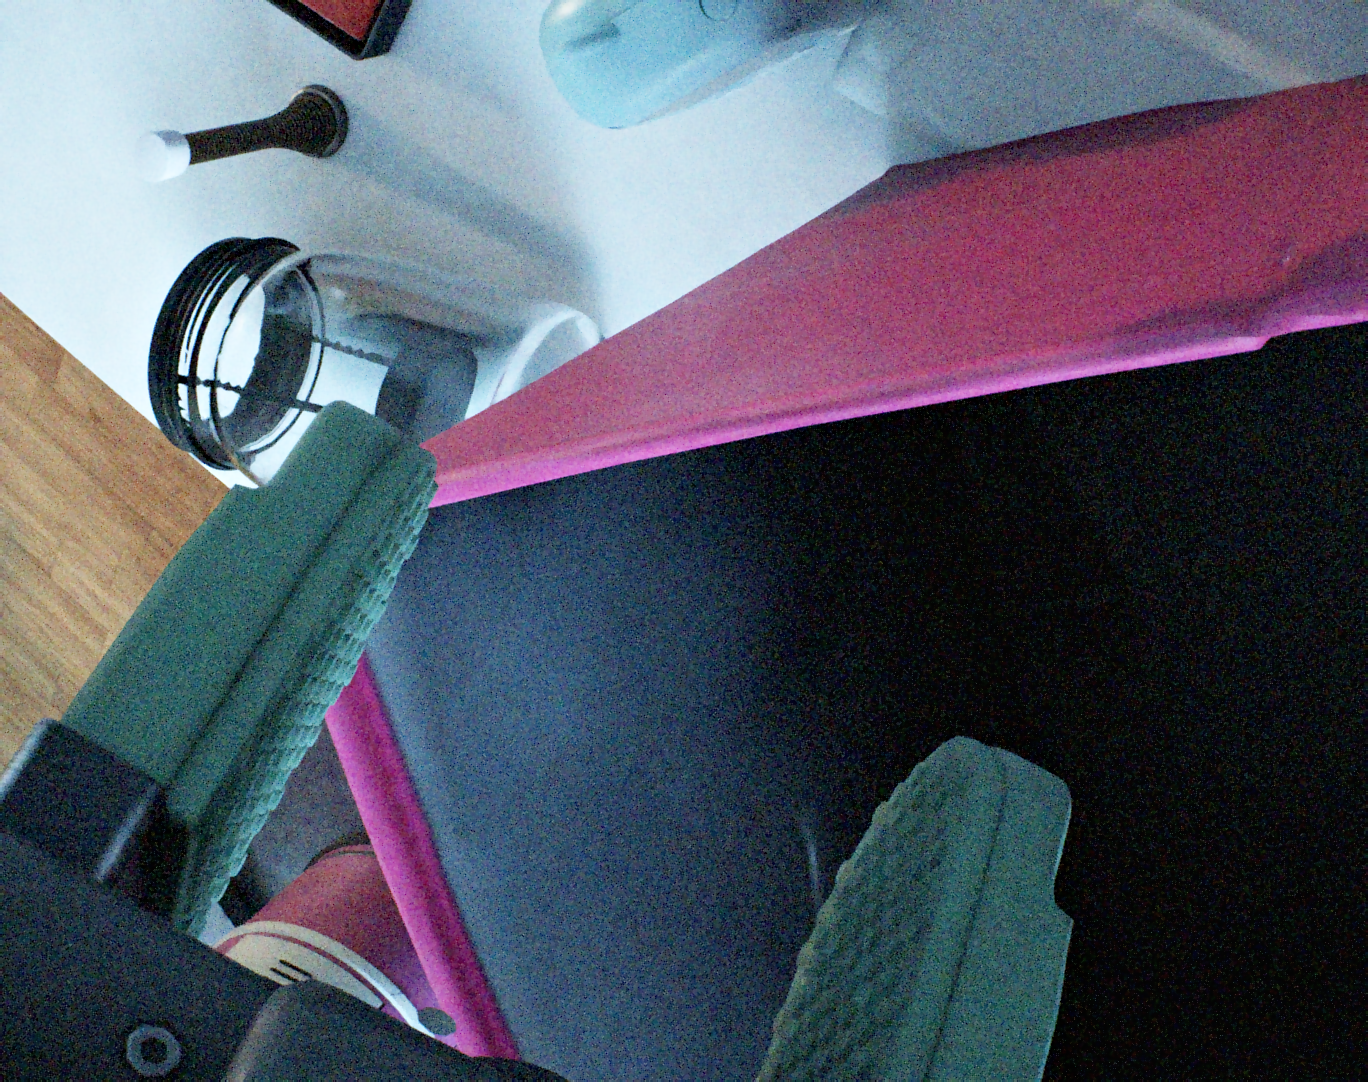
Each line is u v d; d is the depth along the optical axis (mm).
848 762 372
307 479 140
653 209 498
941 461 456
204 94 554
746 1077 311
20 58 586
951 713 437
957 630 450
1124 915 496
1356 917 462
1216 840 475
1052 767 491
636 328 297
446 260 535
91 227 596
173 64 556
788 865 344
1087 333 182
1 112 599
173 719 121
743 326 257
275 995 85
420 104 520
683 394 221
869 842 170
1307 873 465
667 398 221
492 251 527
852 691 378
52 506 1740
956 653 447
